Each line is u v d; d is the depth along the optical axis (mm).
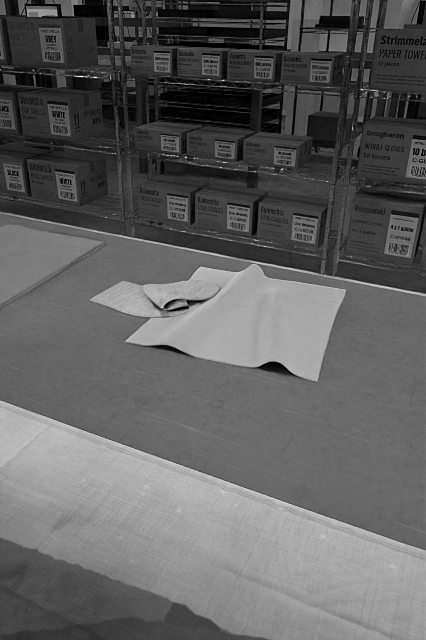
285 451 469
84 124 3364
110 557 374
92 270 790
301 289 745
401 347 620
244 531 395
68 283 751
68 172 3435
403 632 331
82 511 408
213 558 374
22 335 629
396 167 2603
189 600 348
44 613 338
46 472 442
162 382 554
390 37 2385
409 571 368
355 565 372
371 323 667
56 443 472
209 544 385
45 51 3139
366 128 2584
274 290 721
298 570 368
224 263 820
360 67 2457
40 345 611
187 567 368
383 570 369
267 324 635
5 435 480
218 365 582
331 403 528
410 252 2748
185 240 3439
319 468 452
